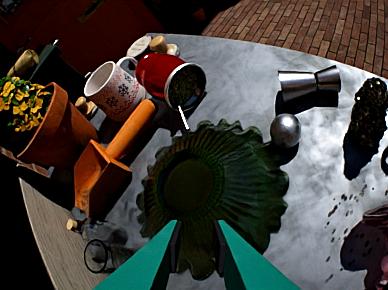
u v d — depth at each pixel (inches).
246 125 12.59
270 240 9.00
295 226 8.66
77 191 16.40
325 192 8.55
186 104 15.37
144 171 15.09
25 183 15.58
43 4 53.22
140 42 22.02
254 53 14.71
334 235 7.38
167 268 2.49
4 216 13.70
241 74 14.49
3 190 16.65
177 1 80.10
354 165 8.17
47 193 17.15
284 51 13.37
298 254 7.94
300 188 9.36
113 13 70.10
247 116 12.82
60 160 16.31
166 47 18.69
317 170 9.24
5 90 12.59
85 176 16.56
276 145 11.05
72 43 65.48
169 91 14.21
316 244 7.69
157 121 16.66
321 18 52.00
